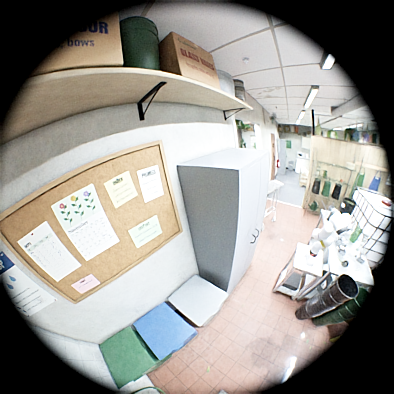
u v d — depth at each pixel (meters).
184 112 0.714
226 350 0.687
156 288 0.902
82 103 0.250
